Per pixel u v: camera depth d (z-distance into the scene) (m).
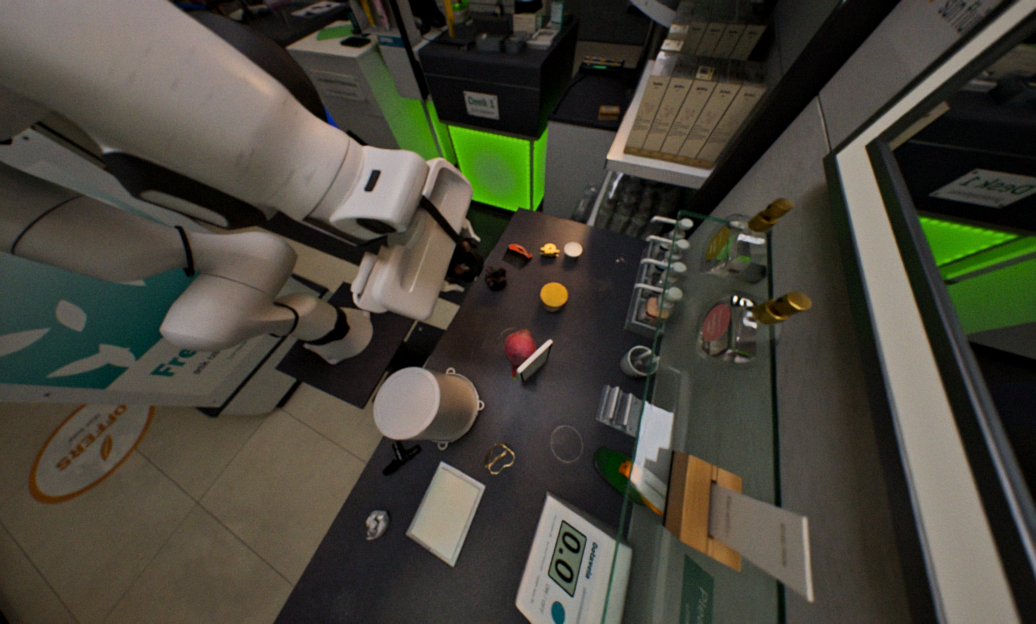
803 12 0.463
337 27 1.517
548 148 1.344
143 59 0.117
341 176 0.185
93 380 0.772
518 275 0.653
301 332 0.579
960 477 0.113
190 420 1.402
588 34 3.683
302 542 1.121
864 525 0.154
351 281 1.795
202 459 1.304
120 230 0.354
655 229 0.726
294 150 0.165
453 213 0.307
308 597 0.390
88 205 0.341
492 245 1.876
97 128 0.129
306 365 0.740
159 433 1.378
